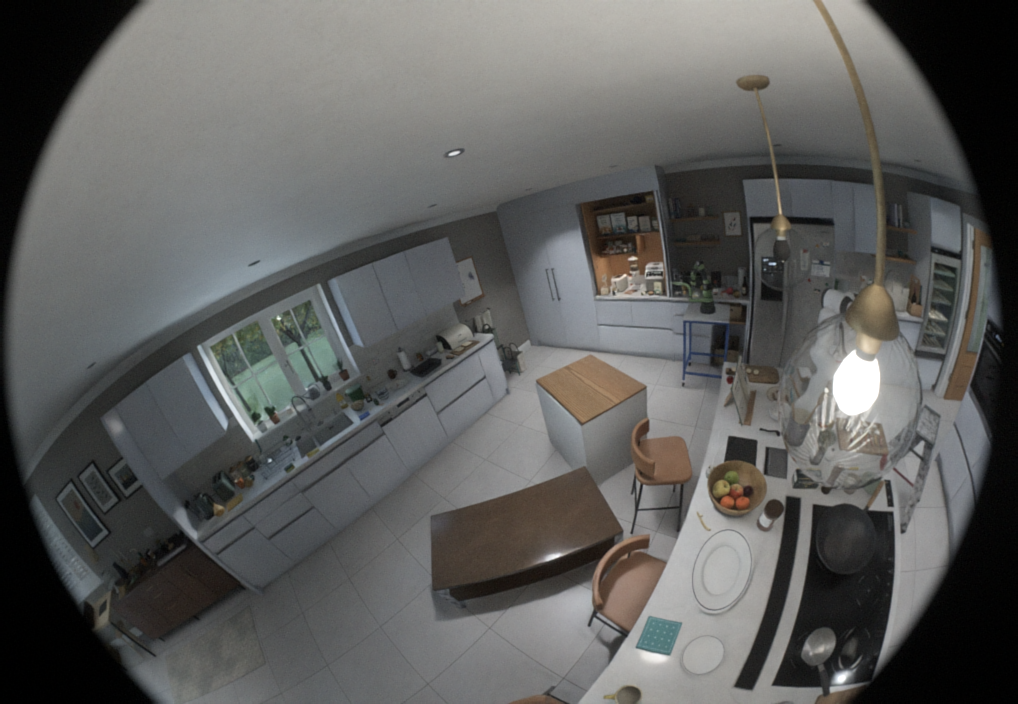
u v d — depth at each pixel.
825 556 0.445
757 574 0.586
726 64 0.346
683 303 3.043
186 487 1.526
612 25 0.273
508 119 0.711
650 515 1.807
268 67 0.177
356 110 0.402
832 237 1.462
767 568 0.581
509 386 4.124
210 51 0.089
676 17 0.220
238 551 1.487
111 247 0.208
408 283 2.968
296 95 0.269
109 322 0.428
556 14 0.246
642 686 0.419
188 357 1.559
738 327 3.130
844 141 0.681
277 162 0.444
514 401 3.750
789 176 1.882
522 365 4.350
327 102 0.331
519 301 4.813
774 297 2.189
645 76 0.479
